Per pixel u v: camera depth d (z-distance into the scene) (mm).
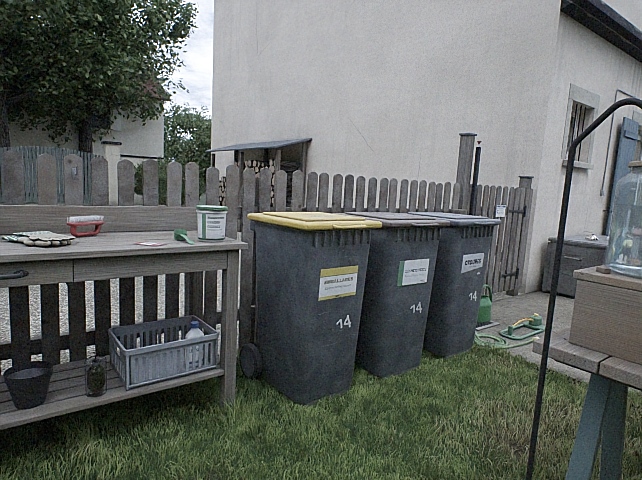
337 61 7038
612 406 1101
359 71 6629
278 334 2108
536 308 4087
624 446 1852
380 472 1628
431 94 5565
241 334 2578
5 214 1704
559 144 4679
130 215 1991
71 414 1856
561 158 4754
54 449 1625
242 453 1667
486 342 3042
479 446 1791
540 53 4446
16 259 1351
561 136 4680
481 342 3044
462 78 5191
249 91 9467
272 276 2104
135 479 1501
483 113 4988
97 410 1910
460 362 2656
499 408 2096
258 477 1564
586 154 5169
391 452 1754
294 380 2032
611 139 5527
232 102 10154
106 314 2094
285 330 2055
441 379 2452
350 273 2075
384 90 6225
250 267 2550
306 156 7842
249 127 9533
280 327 2088
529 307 4109
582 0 4170
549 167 4614
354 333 2174
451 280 2616
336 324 2078
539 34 4446
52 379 1734
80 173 1941
